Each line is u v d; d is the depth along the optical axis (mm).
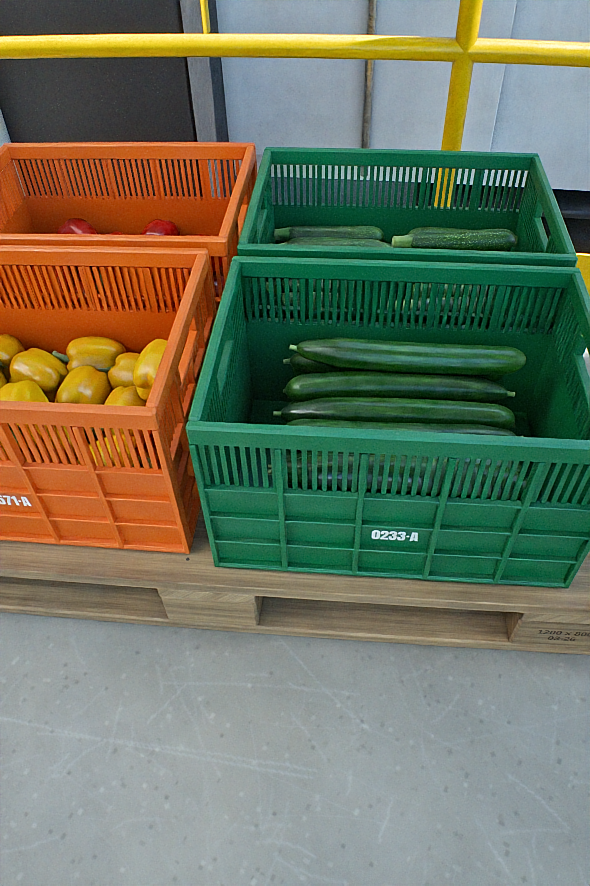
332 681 991
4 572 976
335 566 938
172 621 1043
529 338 1017
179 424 897
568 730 931
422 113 2041
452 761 909
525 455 721
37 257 1009
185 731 947
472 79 1947
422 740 929
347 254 976
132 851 843
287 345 1073
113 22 1611
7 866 832
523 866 819
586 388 855
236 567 950
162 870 828
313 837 850
